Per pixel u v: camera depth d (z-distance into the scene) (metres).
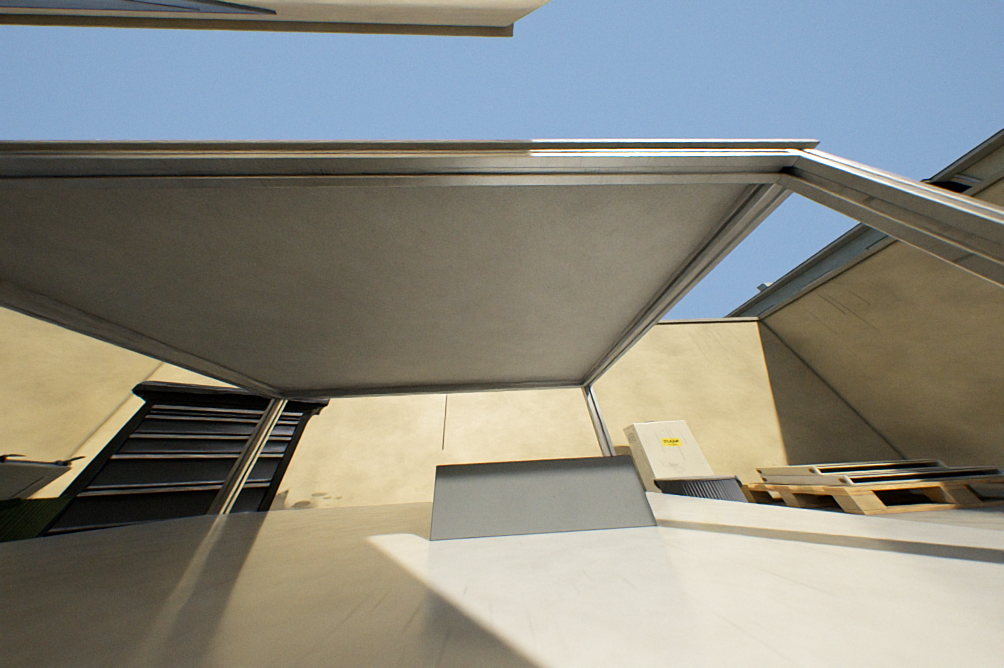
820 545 0.262
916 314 2.241
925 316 2.196
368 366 1.118
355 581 0.236
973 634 0.125
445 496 0.410
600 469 0.439
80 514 1.038
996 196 1.866
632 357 3.070
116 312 0.705
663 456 1.949
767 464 2.295
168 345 0.870
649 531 0.358
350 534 0.455
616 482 0.426
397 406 2.609
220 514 0.983
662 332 3.349
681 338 3.284
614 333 0.959
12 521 0.726
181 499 1.188
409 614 0.172
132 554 0.395
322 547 0.372
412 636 0.148
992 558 0.209
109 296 0.647
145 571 0.303
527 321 0.853
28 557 0.415
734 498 0.892
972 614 0.140
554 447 2.365
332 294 0.683
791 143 0.412
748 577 0.199
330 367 1.107
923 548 0.239
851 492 1.426
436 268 0.617
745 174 0.412
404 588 0.214
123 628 0.175
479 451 2.332
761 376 2.918
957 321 2.047
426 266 0.610
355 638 0.149
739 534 0.319
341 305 0.727
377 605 0.188
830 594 0.168
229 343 0.884
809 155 0.389
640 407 2.642
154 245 0.521
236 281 0.623
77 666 0.138
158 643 0.155
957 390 2.063
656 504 0.609
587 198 0.478
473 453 2.319
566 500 0.408
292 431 1.540
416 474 2.199
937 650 0.116
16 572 0.330
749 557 0.241
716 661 0.117
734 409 2.643
